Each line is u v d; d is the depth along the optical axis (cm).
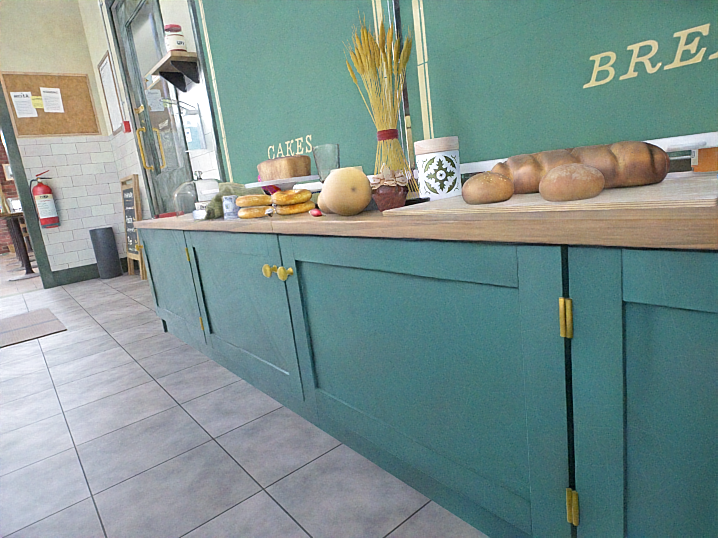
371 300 86.9
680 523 51.2
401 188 89.0
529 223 55.4
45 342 240.0
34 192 393.8
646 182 68.5
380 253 80.5
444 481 80.8
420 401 82.2
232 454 115.4
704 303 44.0
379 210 92.2
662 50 81.8
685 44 79.0
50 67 405.2
